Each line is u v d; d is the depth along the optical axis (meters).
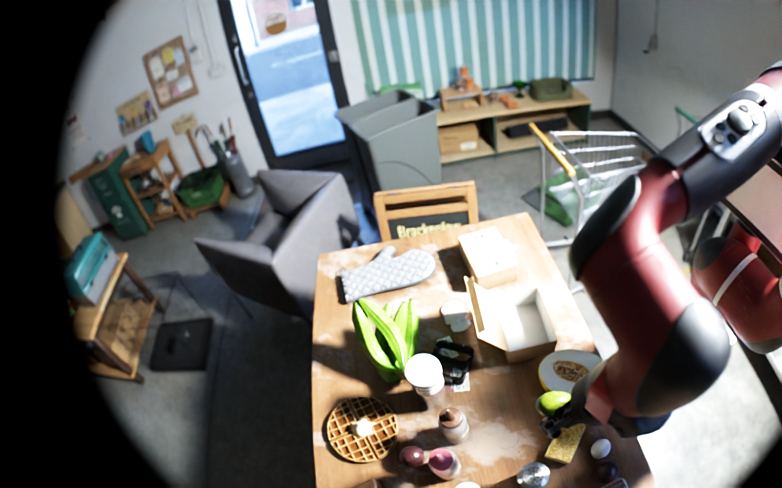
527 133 3.277
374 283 1.034
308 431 1.461
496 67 3.127
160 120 2.624
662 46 2.484
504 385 0.780
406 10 2.660
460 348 0.854
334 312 0.992
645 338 0.238
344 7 2.549
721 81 1.935
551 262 1.066
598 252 0.285
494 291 1.007
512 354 0.792
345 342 0.910
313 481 1.239
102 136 2.431
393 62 2.921
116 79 2.174
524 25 2.915
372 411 0.738
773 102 0.273
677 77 2.426
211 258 1.624
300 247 1.596
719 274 0.533
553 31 2.986
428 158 2.211
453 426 0.591
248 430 1.427
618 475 0.549
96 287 1.375
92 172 2.257
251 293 1.711
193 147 2.886
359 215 2.777
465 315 0.944
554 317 0.914
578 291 2.021
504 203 2.720
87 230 2.899
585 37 3.063
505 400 0.749
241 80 2.686
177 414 1.422
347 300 1.002
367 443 0.669
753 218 0.522
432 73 3.054
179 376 1.644
